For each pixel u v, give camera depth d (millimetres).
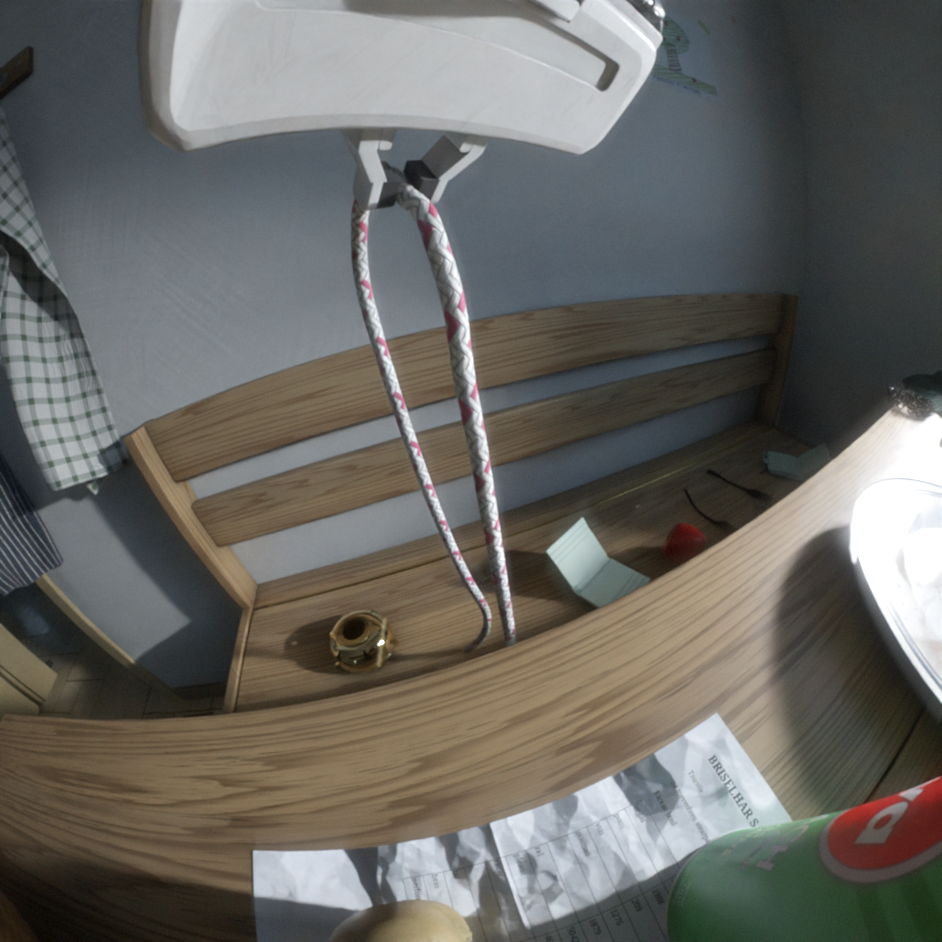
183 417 399
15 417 291
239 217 340
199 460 436
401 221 417
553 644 171
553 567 566
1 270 157
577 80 85
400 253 440
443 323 510
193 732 128
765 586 164
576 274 530
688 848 69
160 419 387
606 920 52
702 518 589
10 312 191
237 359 433
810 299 707
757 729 100
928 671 63
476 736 133
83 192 214
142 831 67
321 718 144
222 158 288
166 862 58
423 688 158
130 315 337
